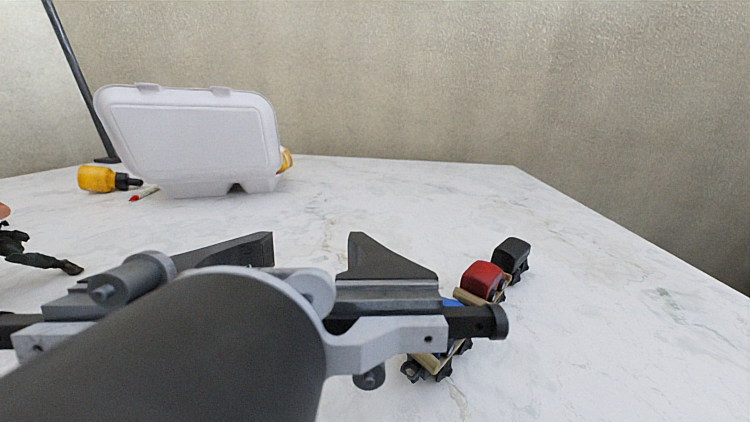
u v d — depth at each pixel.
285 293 0.066
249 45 0.862
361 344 0.071
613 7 0.752
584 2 0.752
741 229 1.012
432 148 0.964
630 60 0.804
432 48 0.828
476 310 0.090
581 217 0.462
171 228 0.369
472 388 0.173
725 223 1.007
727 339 0.218
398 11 0.793
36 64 0.827
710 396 0.173
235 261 0.137
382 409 0.159
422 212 0.458
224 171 0.438
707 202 0.977
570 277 0.292
